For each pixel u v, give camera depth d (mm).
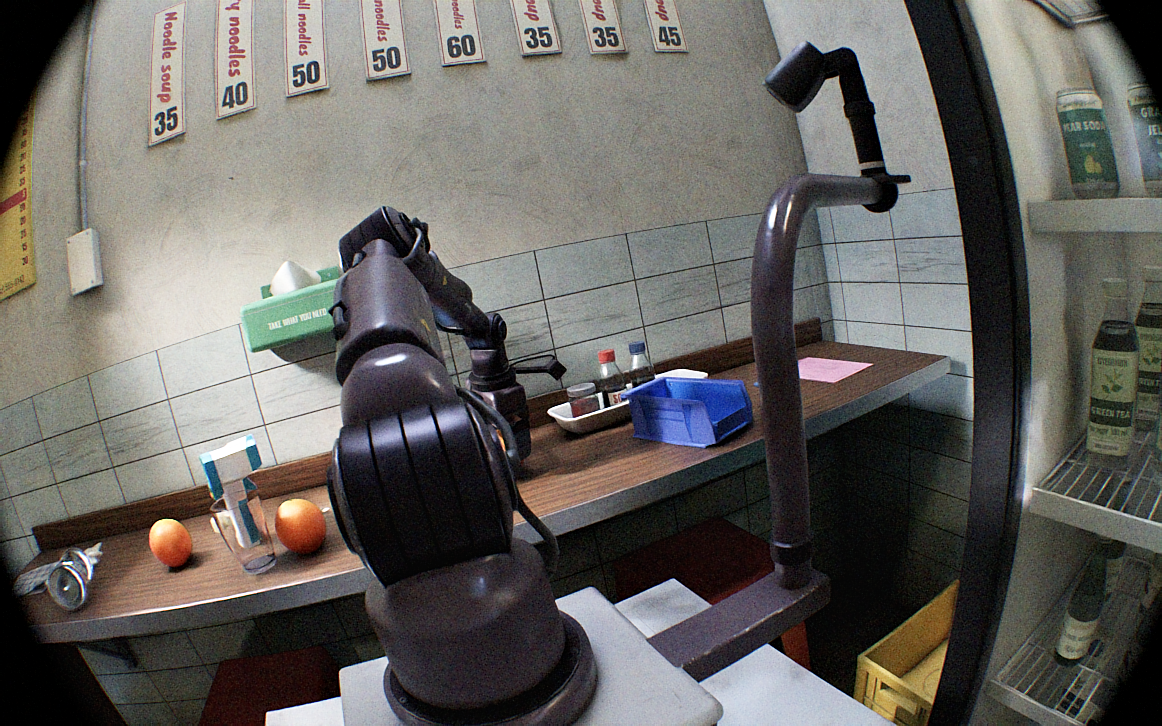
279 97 878
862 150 487
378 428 253
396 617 243
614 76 1115
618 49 1106
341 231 964
